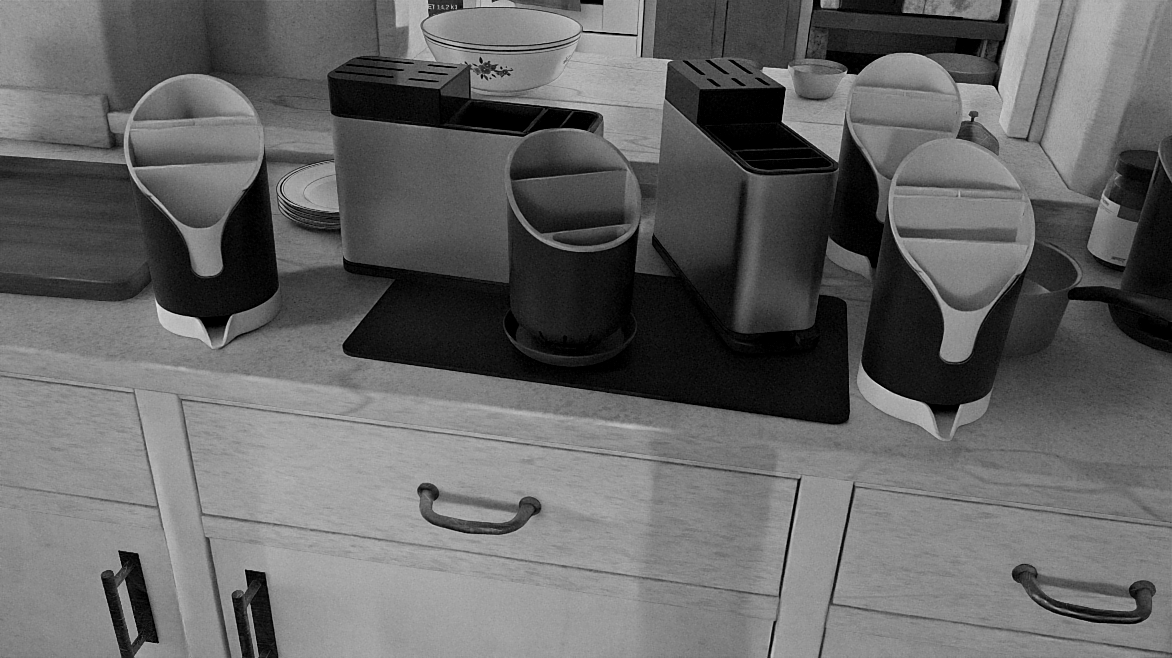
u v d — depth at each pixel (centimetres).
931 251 83.9
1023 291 103.9
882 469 84.6
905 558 91.1
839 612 95.1
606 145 93.4
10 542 109.8
